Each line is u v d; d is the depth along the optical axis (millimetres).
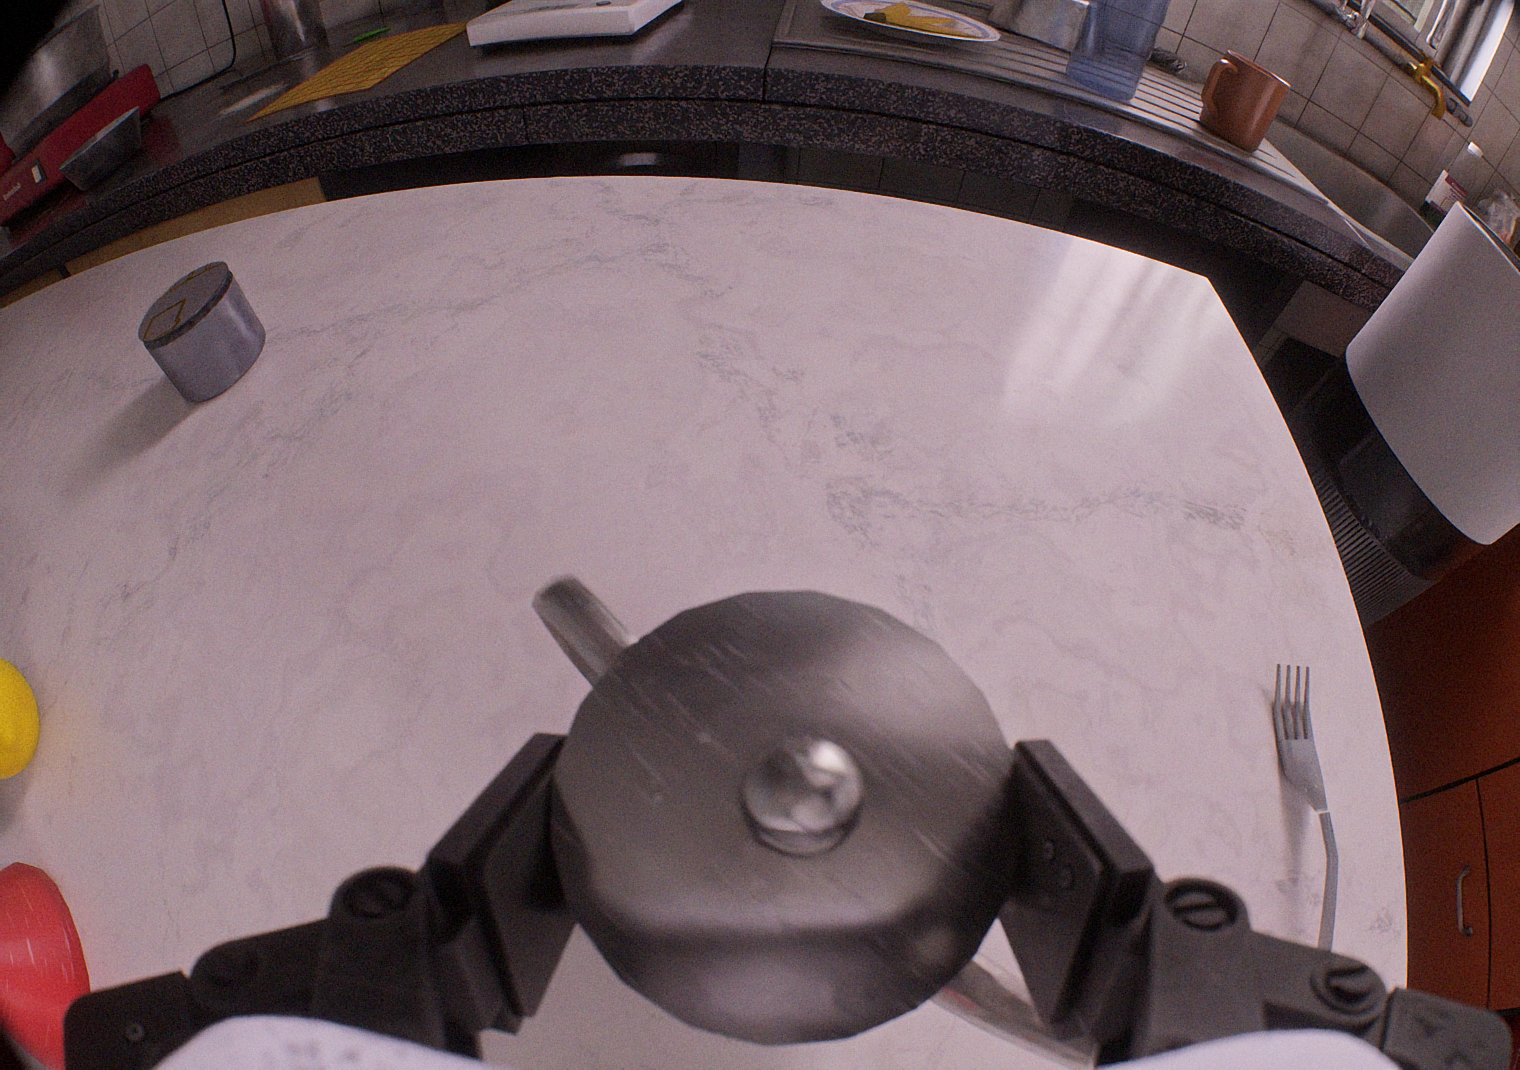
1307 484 252
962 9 605
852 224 310
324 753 158
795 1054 133
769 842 70
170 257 296
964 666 192
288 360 238
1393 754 883
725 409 235
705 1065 130
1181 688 193
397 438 218
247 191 404
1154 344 288
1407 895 740
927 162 438
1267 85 379
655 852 79
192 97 517
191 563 182
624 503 211
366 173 478
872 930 76
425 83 369
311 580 185
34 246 339
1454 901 614
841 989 72
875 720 90
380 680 172
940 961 75
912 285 286
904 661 97
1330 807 172
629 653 95
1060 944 67
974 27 474
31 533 175
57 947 86
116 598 169
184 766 145
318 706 165
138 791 136
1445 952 586
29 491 186
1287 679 192
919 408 244
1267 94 388
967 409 246
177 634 167
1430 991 580
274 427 217
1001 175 439
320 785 153
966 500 223
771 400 239
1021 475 232
